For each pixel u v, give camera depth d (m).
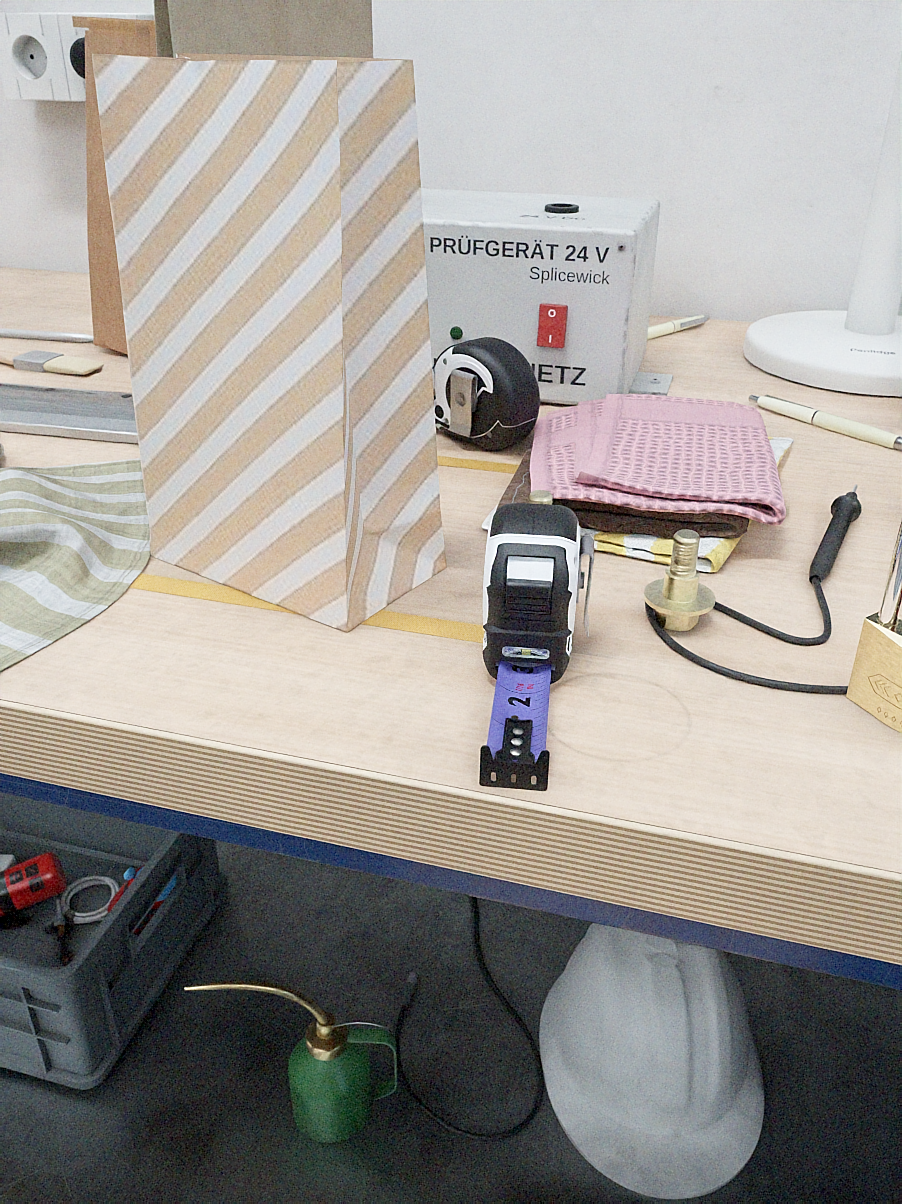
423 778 0.390
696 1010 0.955
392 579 0.511
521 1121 0.991
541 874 0.391
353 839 0.410
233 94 0.422
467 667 0.457
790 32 0.876
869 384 0.788
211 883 1.193
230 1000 1.112
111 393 0.718
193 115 0.438
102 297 0.862
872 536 0.577
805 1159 0.960
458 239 0.729
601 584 0.526
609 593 0.517
